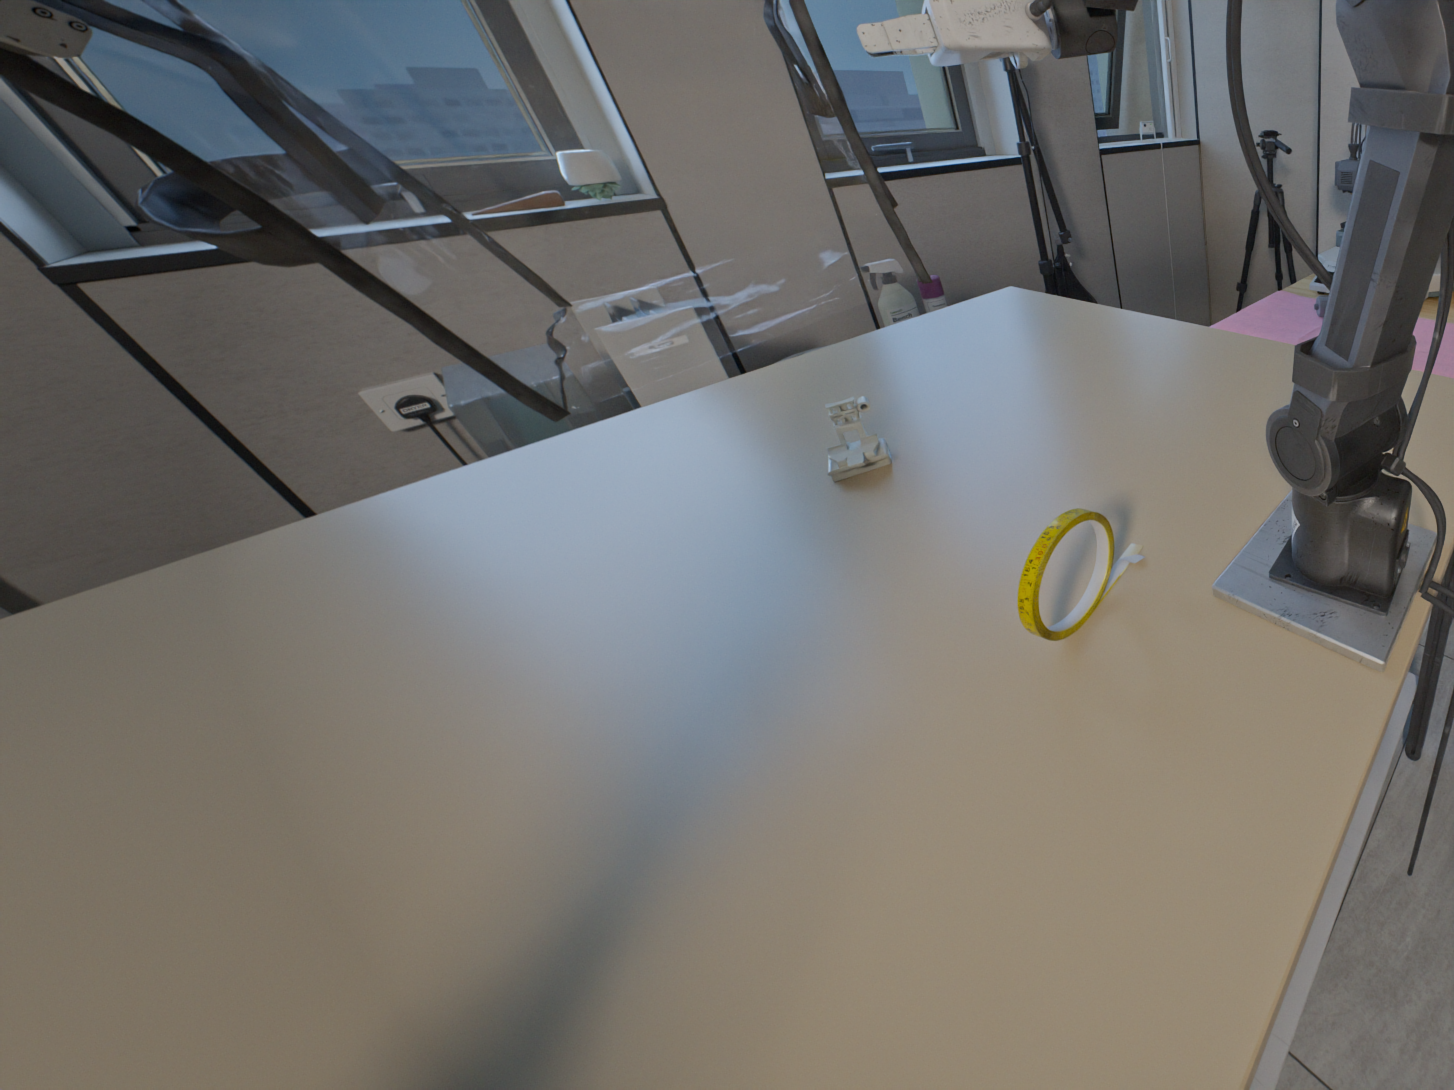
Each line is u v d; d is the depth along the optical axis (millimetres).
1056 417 655
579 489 526
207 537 761
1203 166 2663
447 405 918
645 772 291
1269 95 2336
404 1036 198
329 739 300
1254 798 286
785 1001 212
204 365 734
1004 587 419
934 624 387
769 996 213
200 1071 187
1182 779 295
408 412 872
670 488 528
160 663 342
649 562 437
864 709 328
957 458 578
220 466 760
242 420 768
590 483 535
